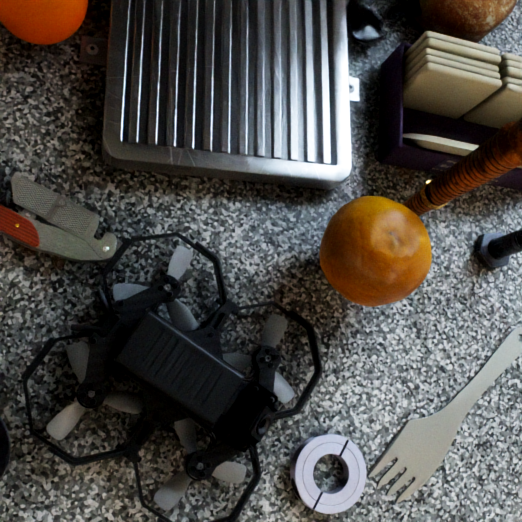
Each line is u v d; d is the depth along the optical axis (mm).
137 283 415
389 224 386
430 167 488
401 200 487
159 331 365
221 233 439
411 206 445
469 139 514
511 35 555
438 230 491
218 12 468
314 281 452
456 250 492
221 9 470
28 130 414
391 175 489
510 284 500
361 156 484
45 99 421
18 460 373
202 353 370
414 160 477
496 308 492
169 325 368
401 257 381
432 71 446
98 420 390
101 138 427
